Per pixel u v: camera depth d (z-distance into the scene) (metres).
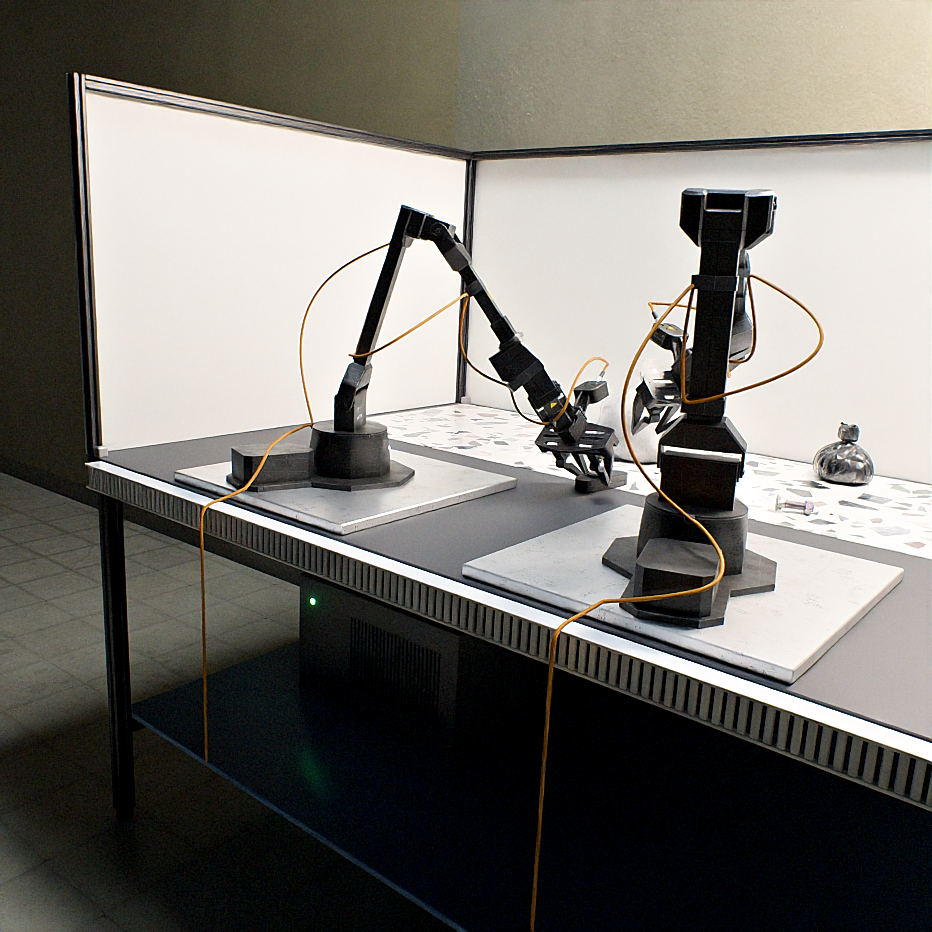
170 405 1.705
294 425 1.952
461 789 1.516
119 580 1.644
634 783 1.559
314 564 1.178
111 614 1.642
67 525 3.554
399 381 2.193
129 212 1.572
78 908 1.511
